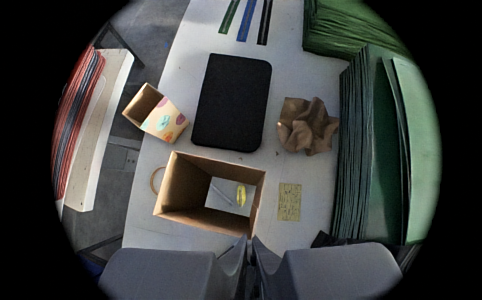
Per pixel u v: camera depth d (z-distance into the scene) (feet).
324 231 1.466
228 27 1.677
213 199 1.483
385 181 1.067
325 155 1.542
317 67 1.642
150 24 4.443
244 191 1.312
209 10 1.706
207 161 0.489
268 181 1.508
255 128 1.433
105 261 2.261
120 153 2.410
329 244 1.337
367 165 1.104
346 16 1.150
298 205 1.487
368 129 1.133
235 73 1.487
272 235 1.456
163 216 0.419
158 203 0.427
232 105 1.453
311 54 1.658
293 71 1.631
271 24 1.693
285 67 1.635
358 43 1.389
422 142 0.939
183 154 0.465
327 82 1.625
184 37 1.661
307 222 1.473
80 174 1.484
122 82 1.694
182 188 0.568
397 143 1.098
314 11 1.194
